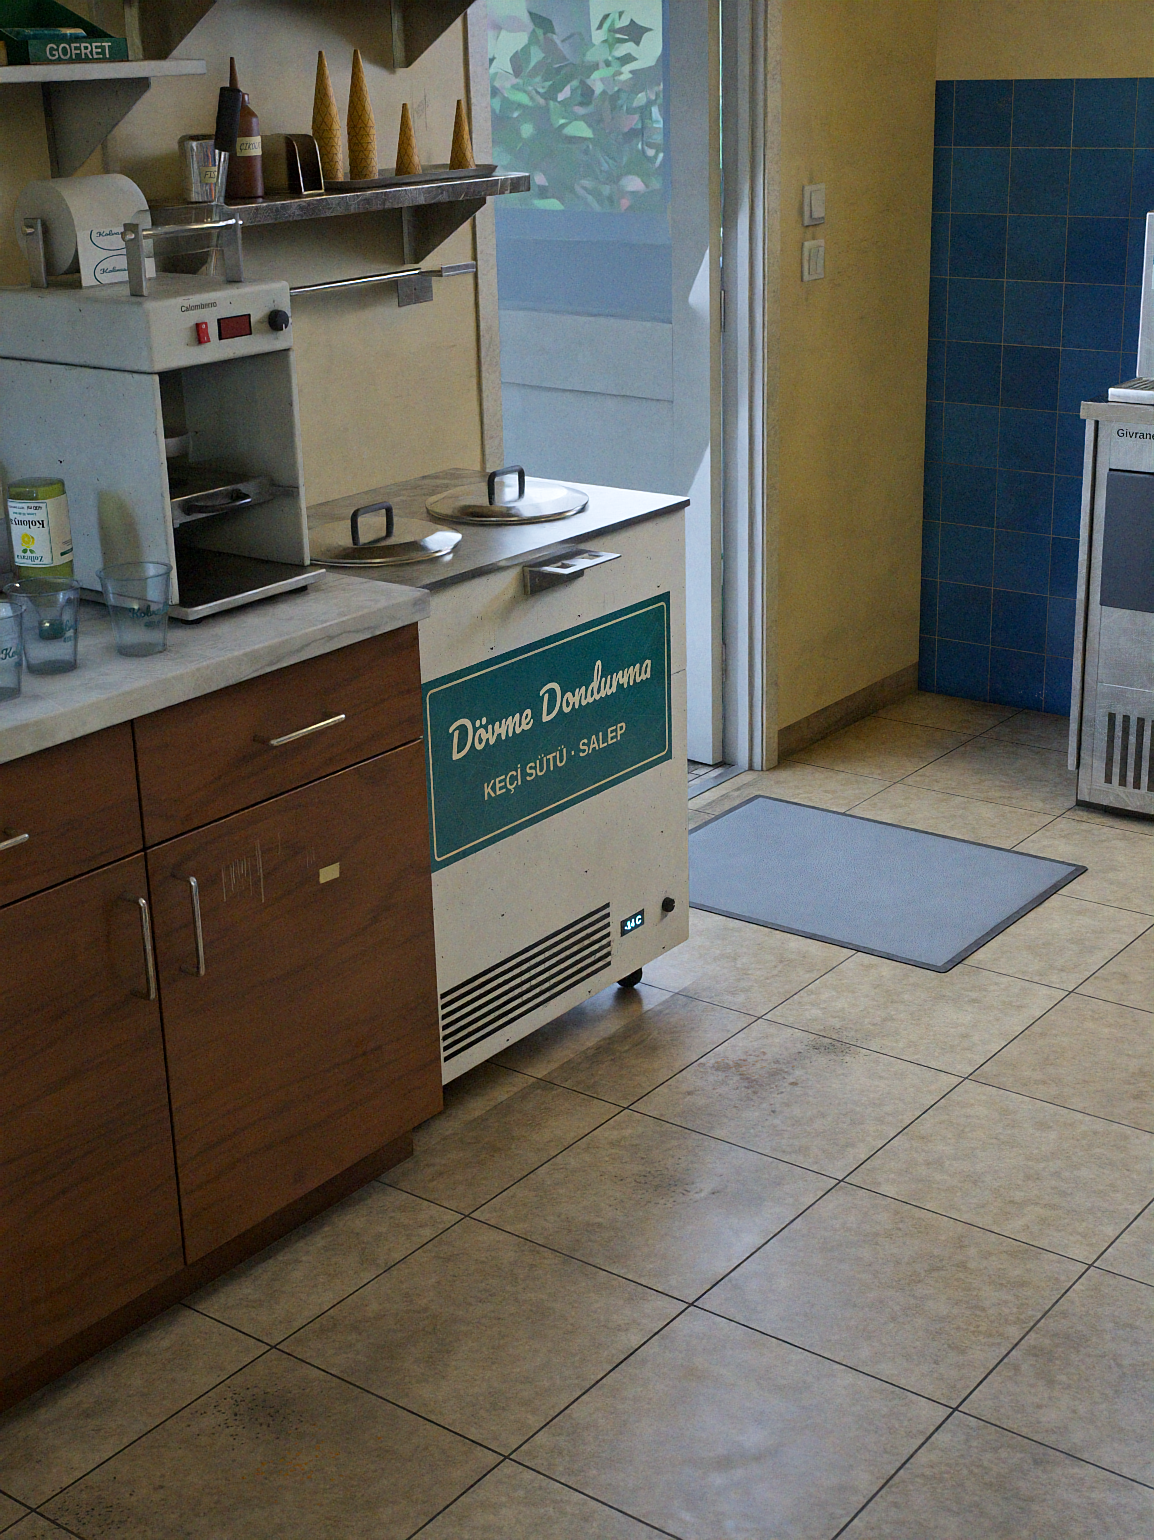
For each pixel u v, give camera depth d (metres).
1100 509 4.433
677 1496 2.544
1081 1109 3.406
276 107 3.401
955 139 5.049
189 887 2.732
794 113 4.587
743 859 4.439
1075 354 5.015
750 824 4.632
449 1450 2.637
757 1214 3.133
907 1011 3.756
